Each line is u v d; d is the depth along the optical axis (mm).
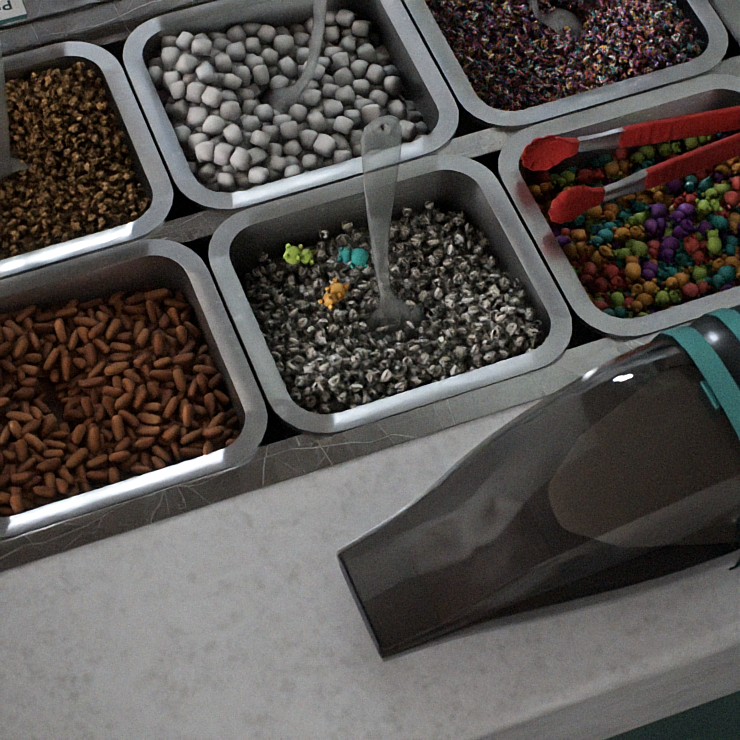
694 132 1144
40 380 1079
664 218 1156
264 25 1219
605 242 1140
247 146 1158
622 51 1200
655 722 1099
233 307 1085
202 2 1216
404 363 1067
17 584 987
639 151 1182
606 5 1231
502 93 1200
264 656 965
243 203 1127
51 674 959
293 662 964
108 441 1049
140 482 1022
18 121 1173
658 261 1138
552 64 1209
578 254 1136
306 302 1103
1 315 1089
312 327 1089
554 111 1168
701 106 1187
